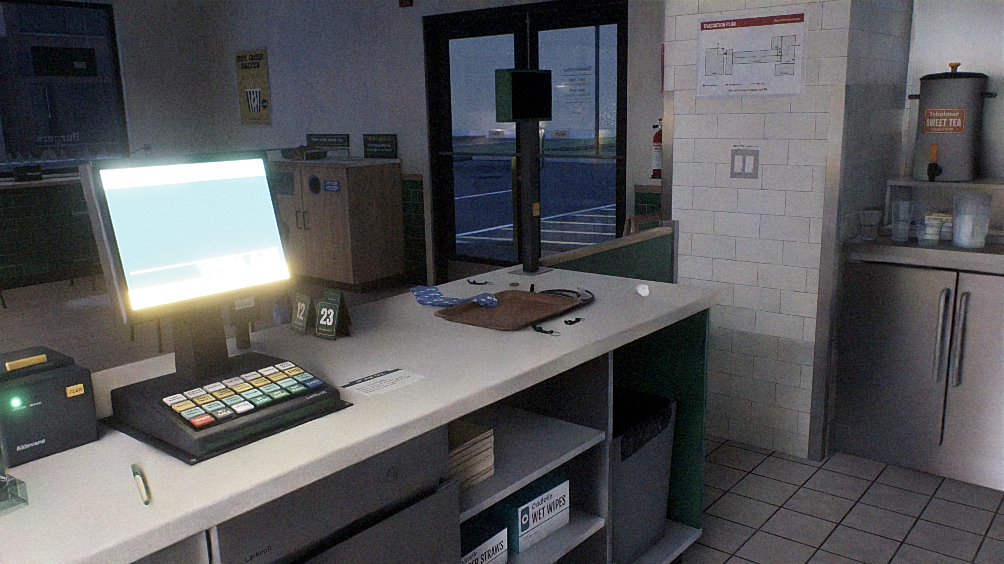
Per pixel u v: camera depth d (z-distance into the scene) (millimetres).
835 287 3227
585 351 1873
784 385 3394
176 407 1360
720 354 3554
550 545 2002
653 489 2424
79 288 7093
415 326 2074
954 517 2892
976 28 3458
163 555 1151
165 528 1110
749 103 3272
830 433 3379
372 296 6534
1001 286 2875
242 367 1563
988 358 2942
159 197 1391
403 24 6503
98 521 1112
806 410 3353
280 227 1565
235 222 1493
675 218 3572
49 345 5338
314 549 1378
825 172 3131
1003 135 3466
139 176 1369
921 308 3054
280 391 1458
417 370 1724
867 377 3226
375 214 6649
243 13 7794
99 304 6471
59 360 1378
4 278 7083
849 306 3220
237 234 1493
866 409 3251
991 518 2880
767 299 3373
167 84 8002
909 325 3092
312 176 6638
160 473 1256
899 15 3454
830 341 3261
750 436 3534
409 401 1542
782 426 3432
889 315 3131
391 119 6784
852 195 3258
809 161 3164
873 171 3439
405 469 1475
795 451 3416
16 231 7111
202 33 8217
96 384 1681
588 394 2087
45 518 1123
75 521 1113
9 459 1281
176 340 1502
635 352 2614
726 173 3386
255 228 1522
